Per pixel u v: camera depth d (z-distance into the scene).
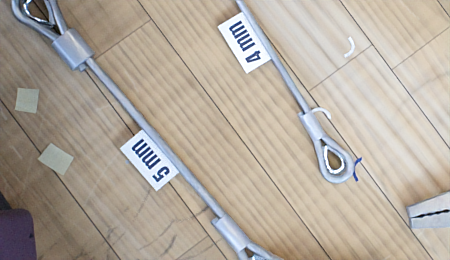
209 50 0.571
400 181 0.579
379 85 0.581
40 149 0.557
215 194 0.566
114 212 0.559
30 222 0.542
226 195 0.567
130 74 0.565
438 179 0.582
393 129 0.580
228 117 0.570
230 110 0.570
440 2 0.589
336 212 0.574
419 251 0.578
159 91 0.567
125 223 0.560
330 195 0.574
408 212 0.573
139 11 0.568
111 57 0.565
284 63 0.576
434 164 0.582
